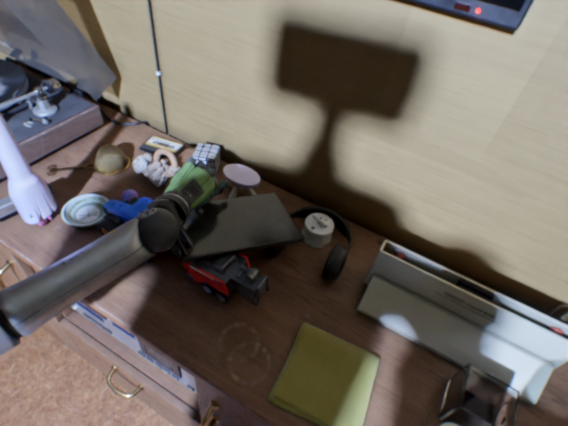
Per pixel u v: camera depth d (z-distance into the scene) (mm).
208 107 925
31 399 1252
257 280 663
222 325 677
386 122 713
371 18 616
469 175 695
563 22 500
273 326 687
